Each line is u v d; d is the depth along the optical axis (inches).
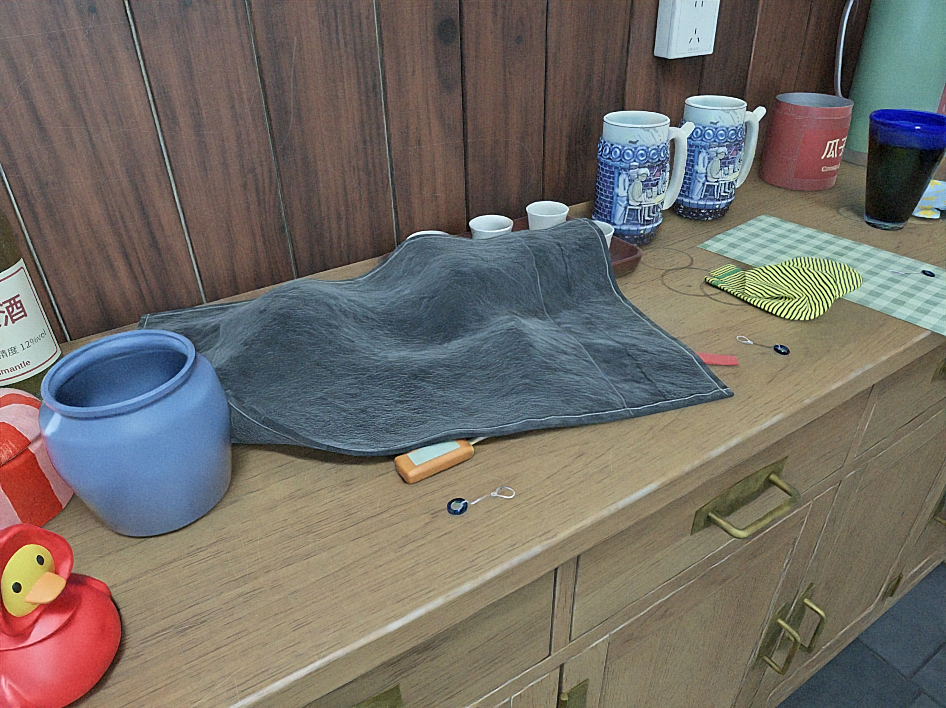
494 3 29.57
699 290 27.05
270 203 28.30
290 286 24.26
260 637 14.05
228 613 14.59
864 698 45.81
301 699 13.66
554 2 31.17
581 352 22.48
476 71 30.66
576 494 17.44
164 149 25.43
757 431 19.51
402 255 27.09
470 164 32.83
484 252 26.02
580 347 22.73
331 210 29.95
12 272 18.52
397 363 22.34
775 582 29.36
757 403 20.50
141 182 25.17
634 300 26.47
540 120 33.86
